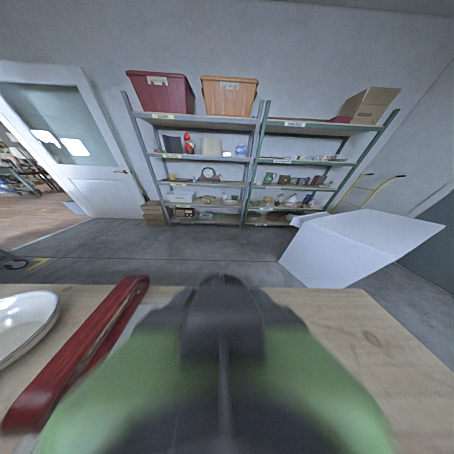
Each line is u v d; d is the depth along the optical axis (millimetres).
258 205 1825
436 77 1191
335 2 924
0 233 1616
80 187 1782
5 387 151
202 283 133
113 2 932
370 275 1229
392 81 1207
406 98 1287
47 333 199
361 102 1092
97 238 1606
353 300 271
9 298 204
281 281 1120
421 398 157
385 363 184
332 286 877
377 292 1059
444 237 1113
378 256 625
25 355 176
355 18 980
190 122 1253
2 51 1080
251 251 1496
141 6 943
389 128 1458
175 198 1736
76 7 945
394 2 909
